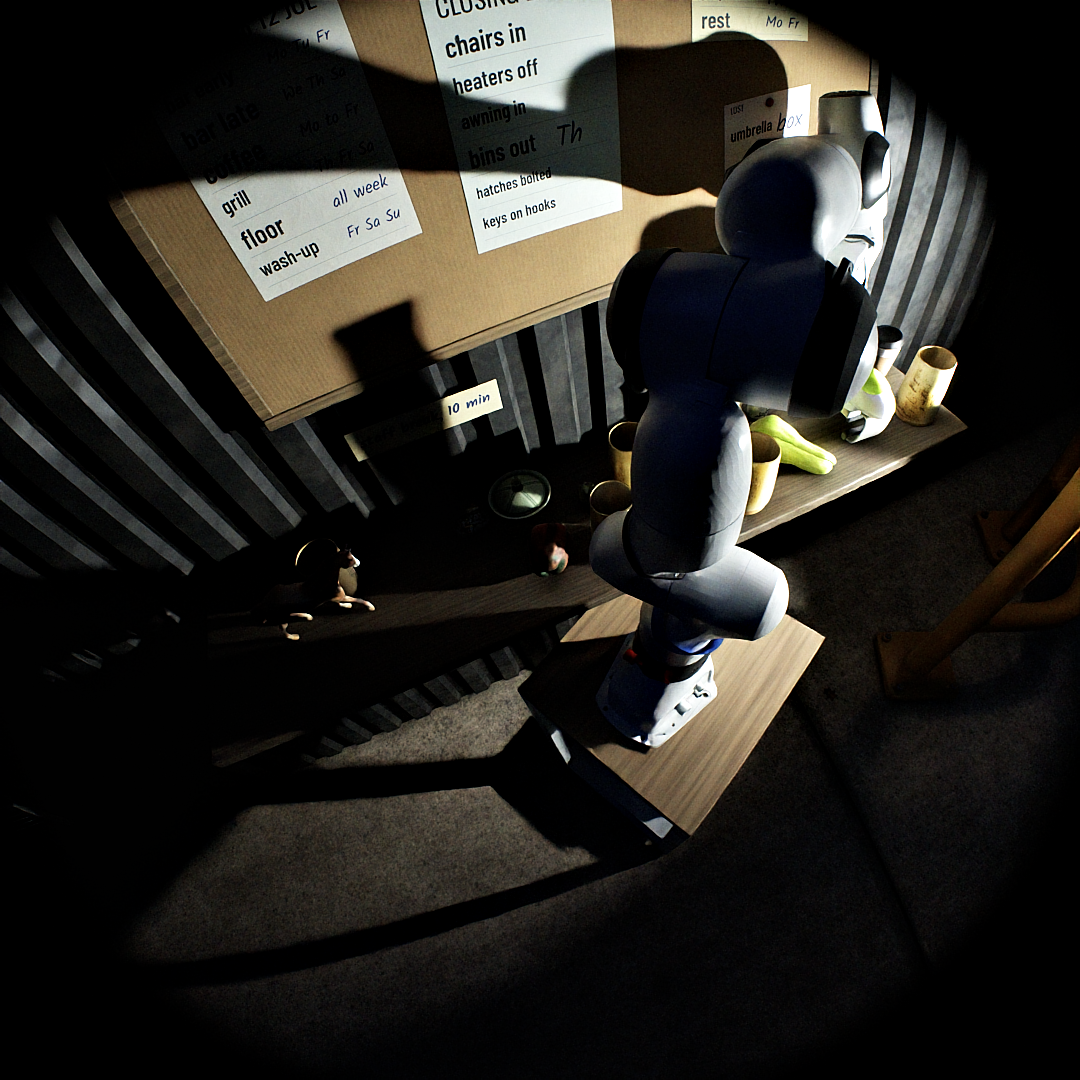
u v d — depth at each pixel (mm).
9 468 635
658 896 1362
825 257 379
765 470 793
